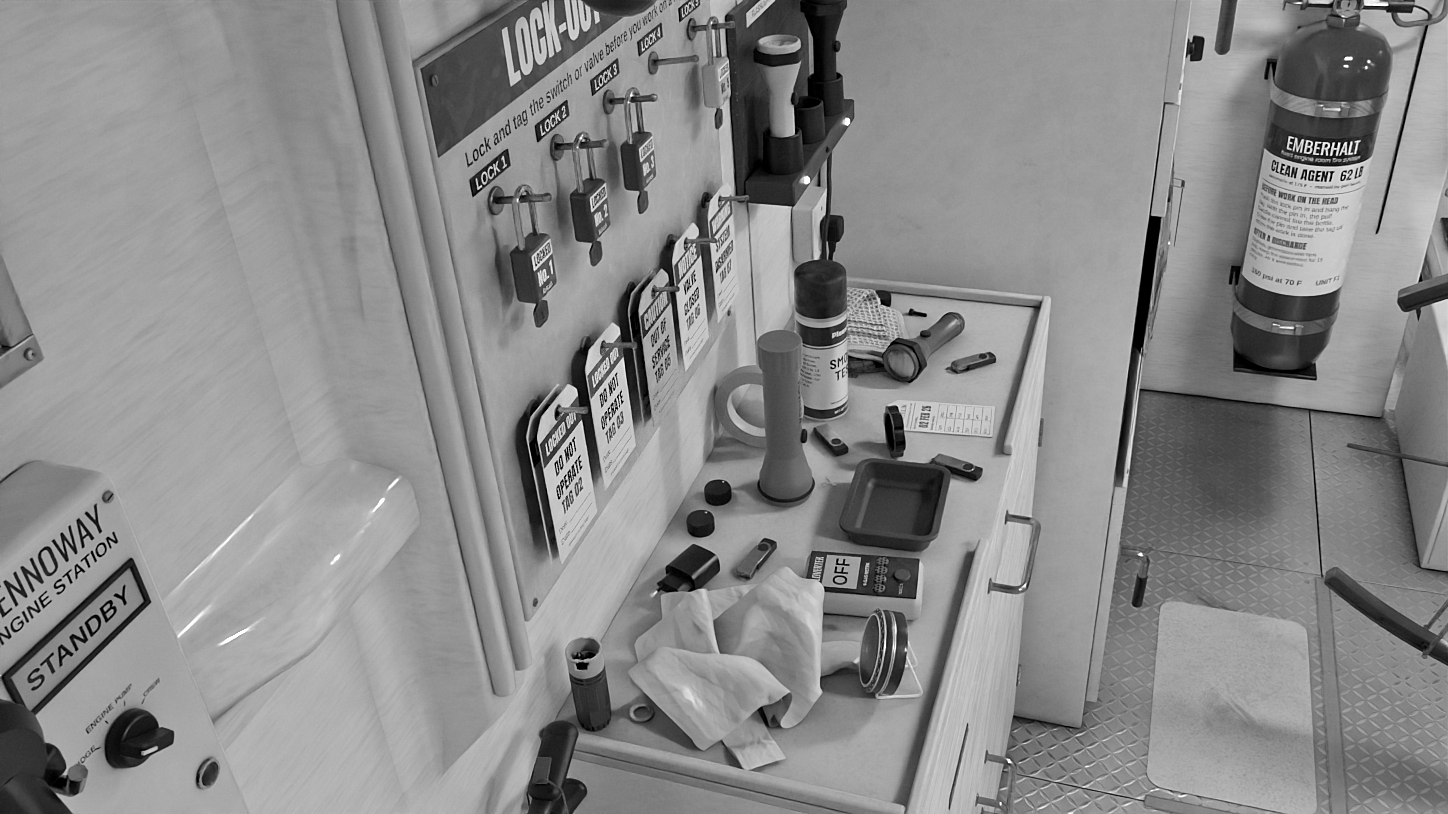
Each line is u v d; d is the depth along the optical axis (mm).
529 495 1069
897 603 1275
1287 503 2813
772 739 1167
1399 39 2599
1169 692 2366
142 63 622
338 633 847
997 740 1940
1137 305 1960
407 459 824
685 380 1406
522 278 956
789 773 1136
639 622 1314
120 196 619
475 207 923
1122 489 2003
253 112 694
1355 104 2470
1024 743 2289
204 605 708
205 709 654
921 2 1688
